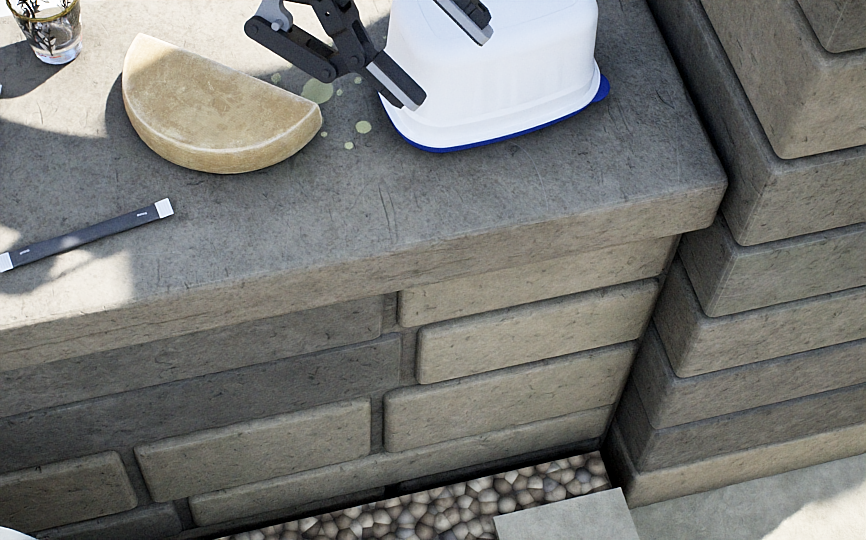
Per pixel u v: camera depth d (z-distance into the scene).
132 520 1.145
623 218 0.860
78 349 0.824
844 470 1.351
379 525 1.201
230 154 0.821
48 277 0.800
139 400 0.966
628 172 0.857
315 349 0.958
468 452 1.214
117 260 0.808
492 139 0.851
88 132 0.859
